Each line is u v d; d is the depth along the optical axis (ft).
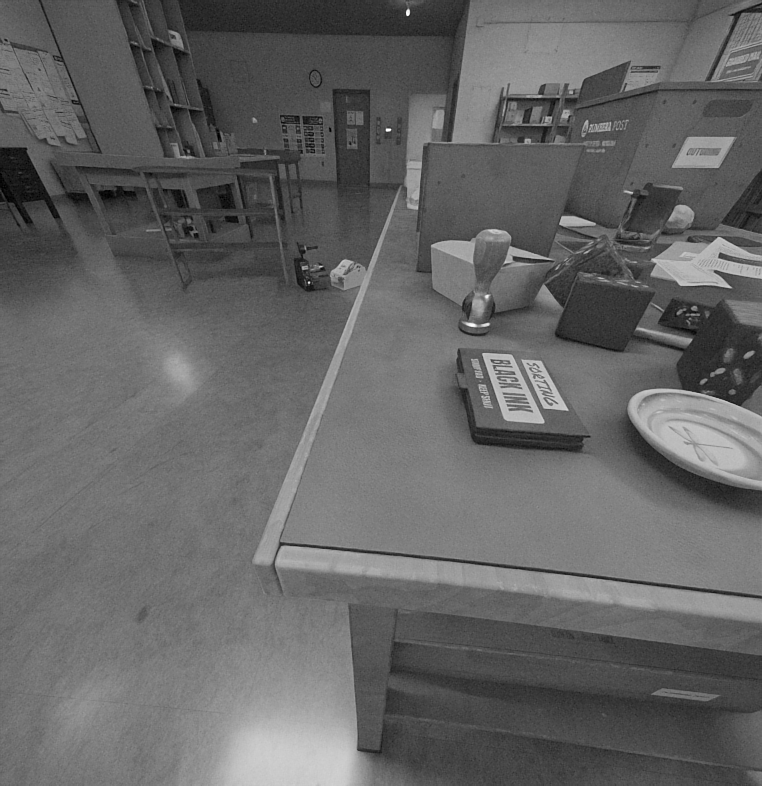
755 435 0.792
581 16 19.055
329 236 14.674
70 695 2.430
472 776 2.163
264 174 7.731
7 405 4.928
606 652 1.662
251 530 3.421
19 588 2.979
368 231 15.771
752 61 10.759
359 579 0.571
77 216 16.066
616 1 18.654
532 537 0.616
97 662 2.576
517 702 1.840
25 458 4.142
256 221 16.874
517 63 20.292
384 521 0.632
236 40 28.140
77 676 2.512
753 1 10.673
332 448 0.781
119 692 2.443
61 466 4.050
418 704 1.819
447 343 1.224
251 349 6.426
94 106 9.130
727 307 0.941
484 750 2.252
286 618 2.808
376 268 1.970
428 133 41.282
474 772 2.176
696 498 0.700
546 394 0.882
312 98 29.796
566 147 1.547
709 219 3.001
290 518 0.633
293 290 9.114
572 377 1.057
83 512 3.566
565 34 19.487
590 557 0.591
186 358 6.094
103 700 2.410
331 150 31.838
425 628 1.709
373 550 0.588
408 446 0.793
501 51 20.056
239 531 3.411
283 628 2.752
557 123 20.448
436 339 1.248
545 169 1.599
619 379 1.054
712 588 0.559
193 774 2.145
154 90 9.351
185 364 5.930
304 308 8.127
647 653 1.667
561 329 1.254
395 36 27.186
